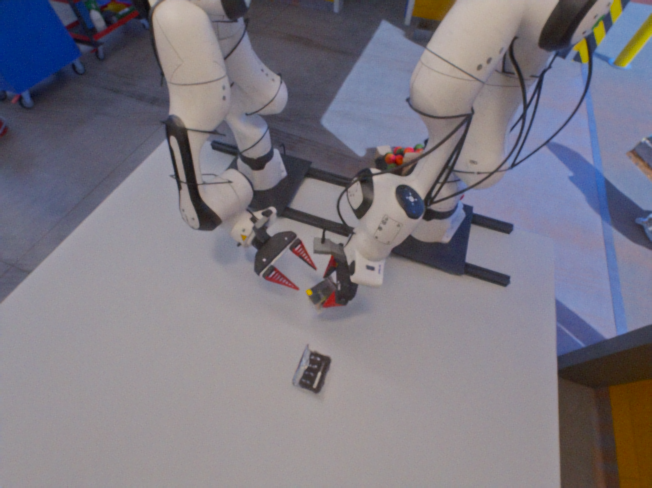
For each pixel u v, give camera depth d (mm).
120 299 924
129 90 2934
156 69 3138
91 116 2714
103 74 3074
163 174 1204
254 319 898
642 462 1235
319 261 1005
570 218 2183
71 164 2393
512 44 510
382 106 2860
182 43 498
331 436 745
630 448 1300
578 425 1496
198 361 833
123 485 689
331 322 897
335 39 3535
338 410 775
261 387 801
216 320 894
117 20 3237
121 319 892
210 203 670
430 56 463
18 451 720
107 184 2288
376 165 2308
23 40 2517
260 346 857
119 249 1018
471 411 779
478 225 1089
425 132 2668
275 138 2595
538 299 945
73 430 744
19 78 2568
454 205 888
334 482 698
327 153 2506
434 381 815
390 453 729
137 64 3183
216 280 963
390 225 546
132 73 3092
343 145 2561
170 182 1181
